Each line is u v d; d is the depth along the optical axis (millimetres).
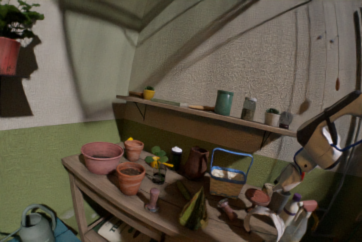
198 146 890
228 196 634
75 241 560
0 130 382
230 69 830
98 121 940
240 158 839
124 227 877
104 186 586
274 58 718
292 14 629
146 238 847
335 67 554
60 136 693
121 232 833
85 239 803
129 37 1003
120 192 575
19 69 421
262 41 735
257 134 792
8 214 386
